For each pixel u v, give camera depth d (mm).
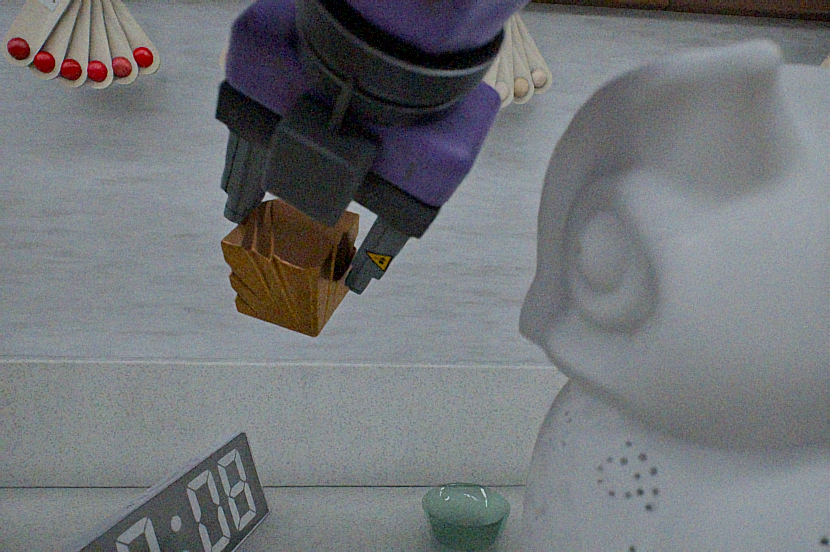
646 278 161
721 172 138
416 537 395
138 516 307
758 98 126
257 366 443
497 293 468
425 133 200
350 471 459
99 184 434
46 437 437
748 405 143
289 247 281
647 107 150
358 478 460
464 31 162
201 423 445
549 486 204
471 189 456
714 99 132
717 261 138
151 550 310
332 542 386
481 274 465
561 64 449
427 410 457
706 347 141
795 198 136
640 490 174
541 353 477
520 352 476
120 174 435
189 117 433
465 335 470
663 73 139
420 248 459
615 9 447
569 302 207
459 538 396
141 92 429
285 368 444
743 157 134
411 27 161
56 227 436
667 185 150
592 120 182
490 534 402
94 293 444
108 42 391
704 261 139
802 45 461
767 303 135
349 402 451
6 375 429
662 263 144
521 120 452
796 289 133
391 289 461
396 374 452
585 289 190
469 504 441
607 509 178
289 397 447
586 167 194
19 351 445
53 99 425
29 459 438
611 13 447
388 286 461
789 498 151
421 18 158
